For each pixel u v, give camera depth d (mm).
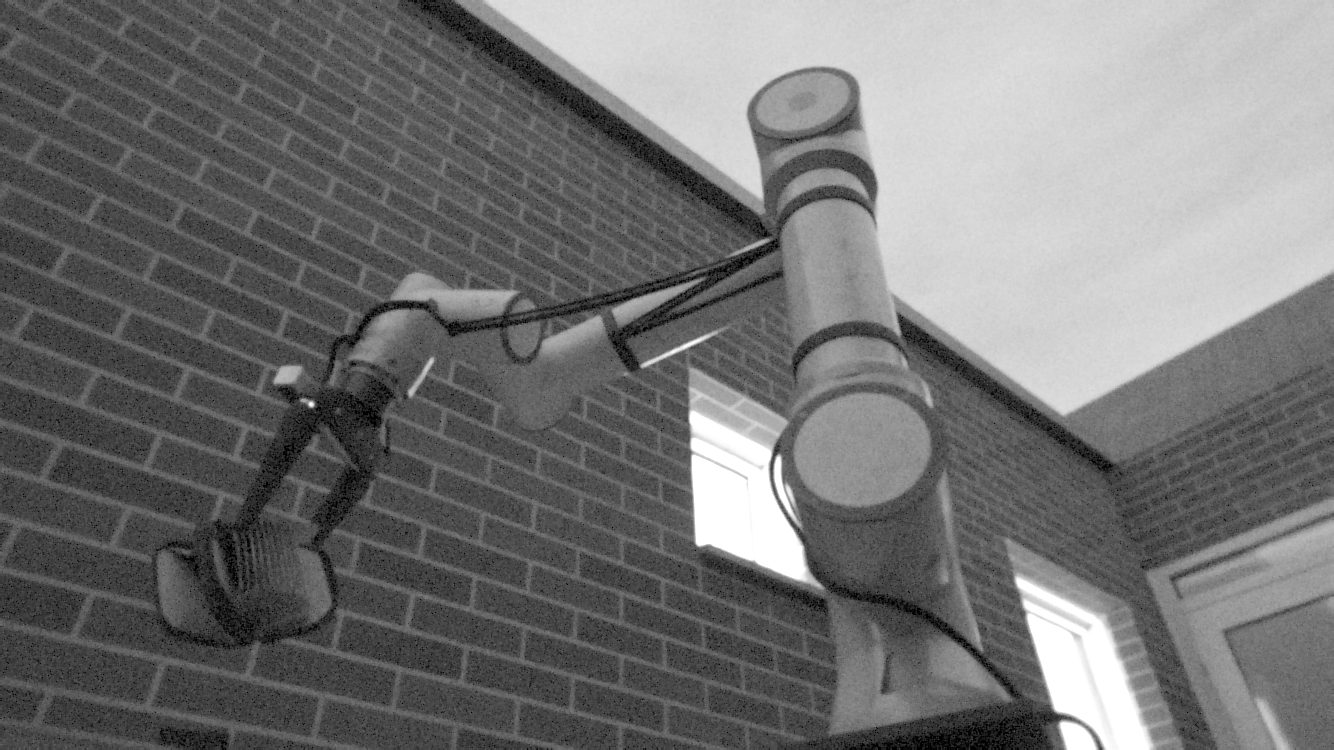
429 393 1712
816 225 789
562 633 1628
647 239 2553
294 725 1238
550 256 2200
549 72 2570
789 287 783
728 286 997
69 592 1139
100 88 1568
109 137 1529
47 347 1278
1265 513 3656
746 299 1002
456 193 2081
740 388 2474
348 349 1637
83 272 1373
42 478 1186
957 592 704
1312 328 9955
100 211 1445
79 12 1623
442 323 921
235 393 1439
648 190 2706
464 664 1462
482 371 968
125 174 1512
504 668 1509
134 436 1296
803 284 759
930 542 625
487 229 2089
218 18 1854
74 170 1452
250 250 1604
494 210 2145
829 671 2091
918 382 672
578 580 1720
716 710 1785
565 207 2356
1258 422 3824
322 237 1735
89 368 1303
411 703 1367
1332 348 9194
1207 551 3776
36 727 456
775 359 2692
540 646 1581
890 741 598
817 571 698
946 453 592
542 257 2176
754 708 1860
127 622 1165
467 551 1582
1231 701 3480
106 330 1350
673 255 2605
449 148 2152
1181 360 11855
